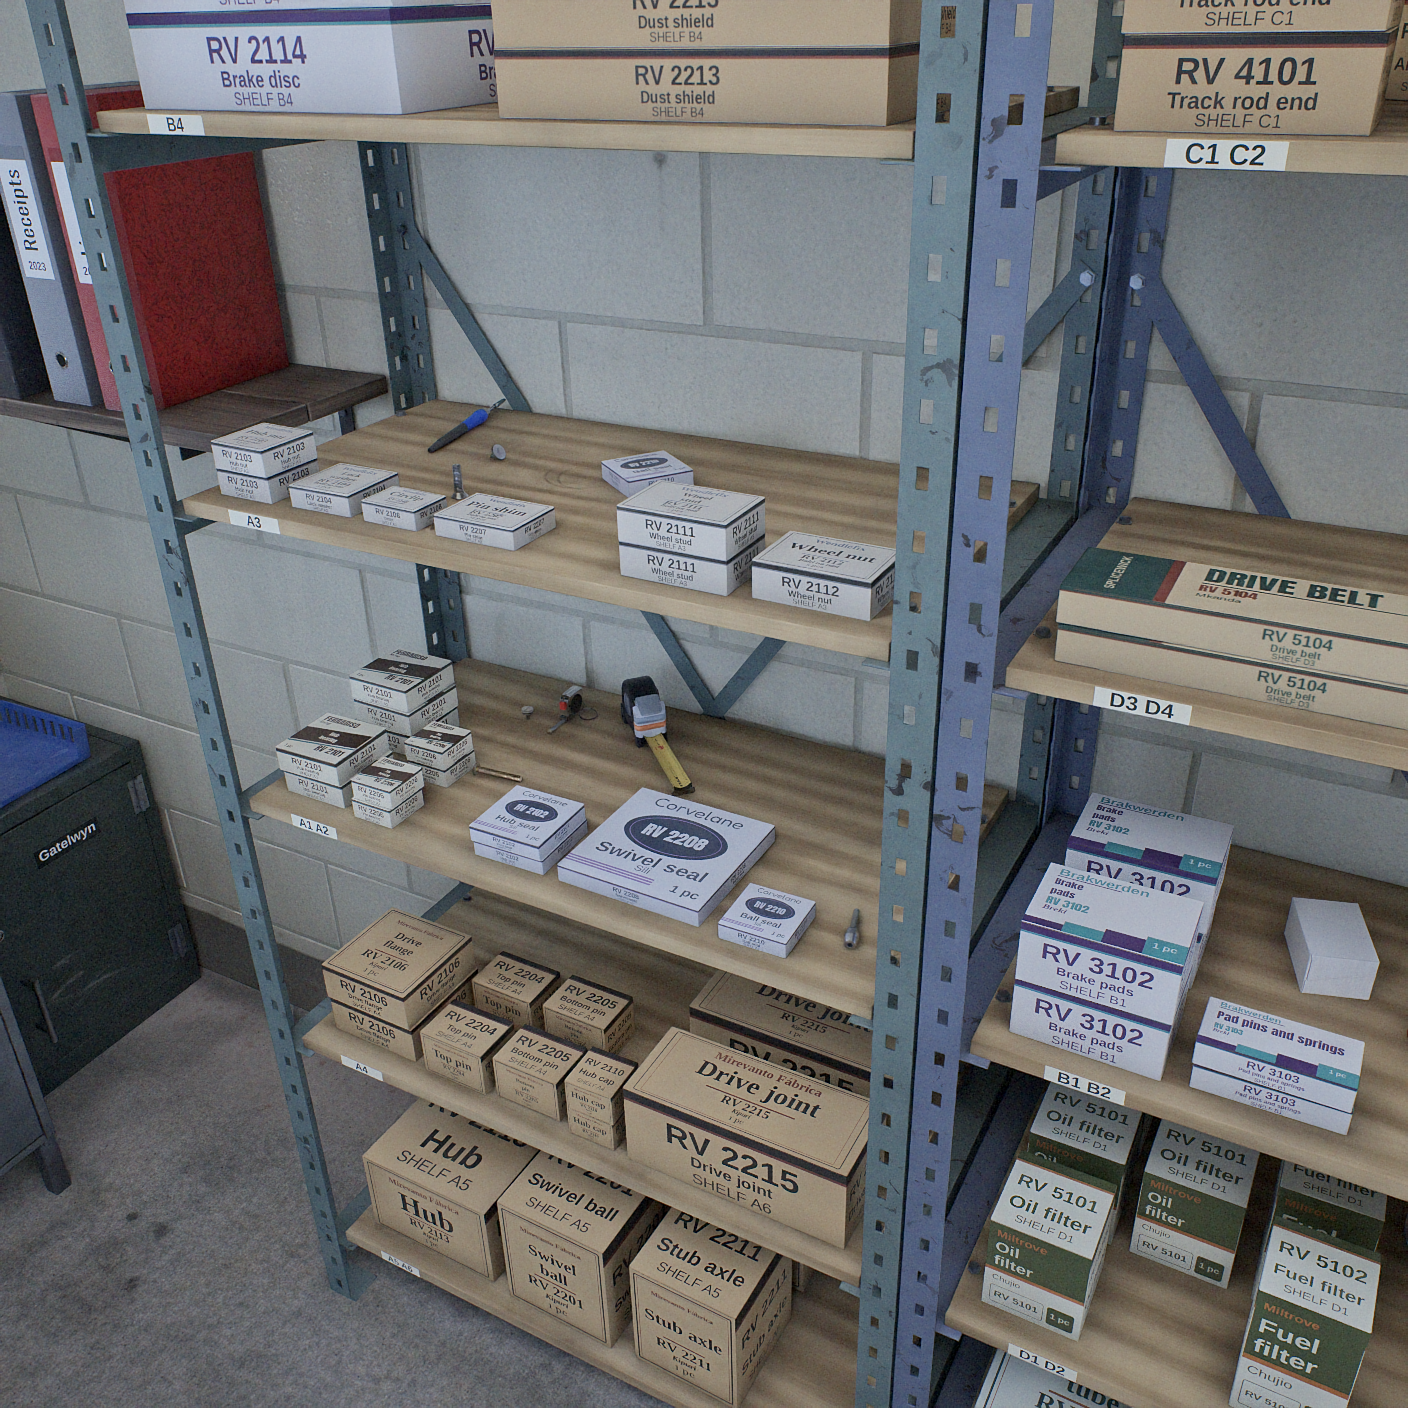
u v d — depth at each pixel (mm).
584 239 1545
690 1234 1718
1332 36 771
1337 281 1188
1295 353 1230
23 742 2414
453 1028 1688
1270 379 1250
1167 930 1126
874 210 1364
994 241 875
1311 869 1414
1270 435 1272
